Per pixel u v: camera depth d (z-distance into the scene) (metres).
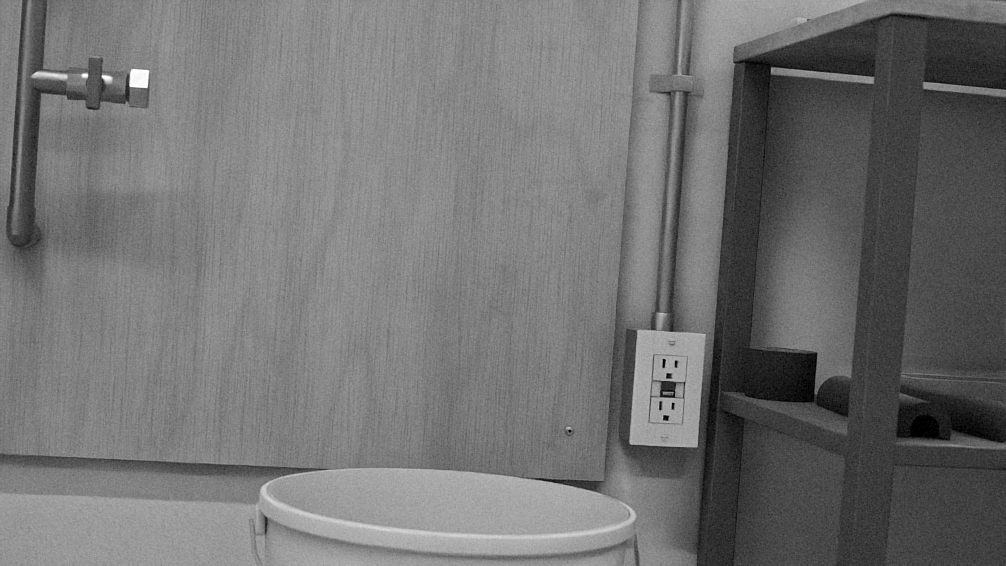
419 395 1.524
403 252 1.515
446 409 1.529
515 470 1.544
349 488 1.391
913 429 1.316
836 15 1.300
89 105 1.363
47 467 1.483
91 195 1.462
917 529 1.640
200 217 1.481
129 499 1.497
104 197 1.464
